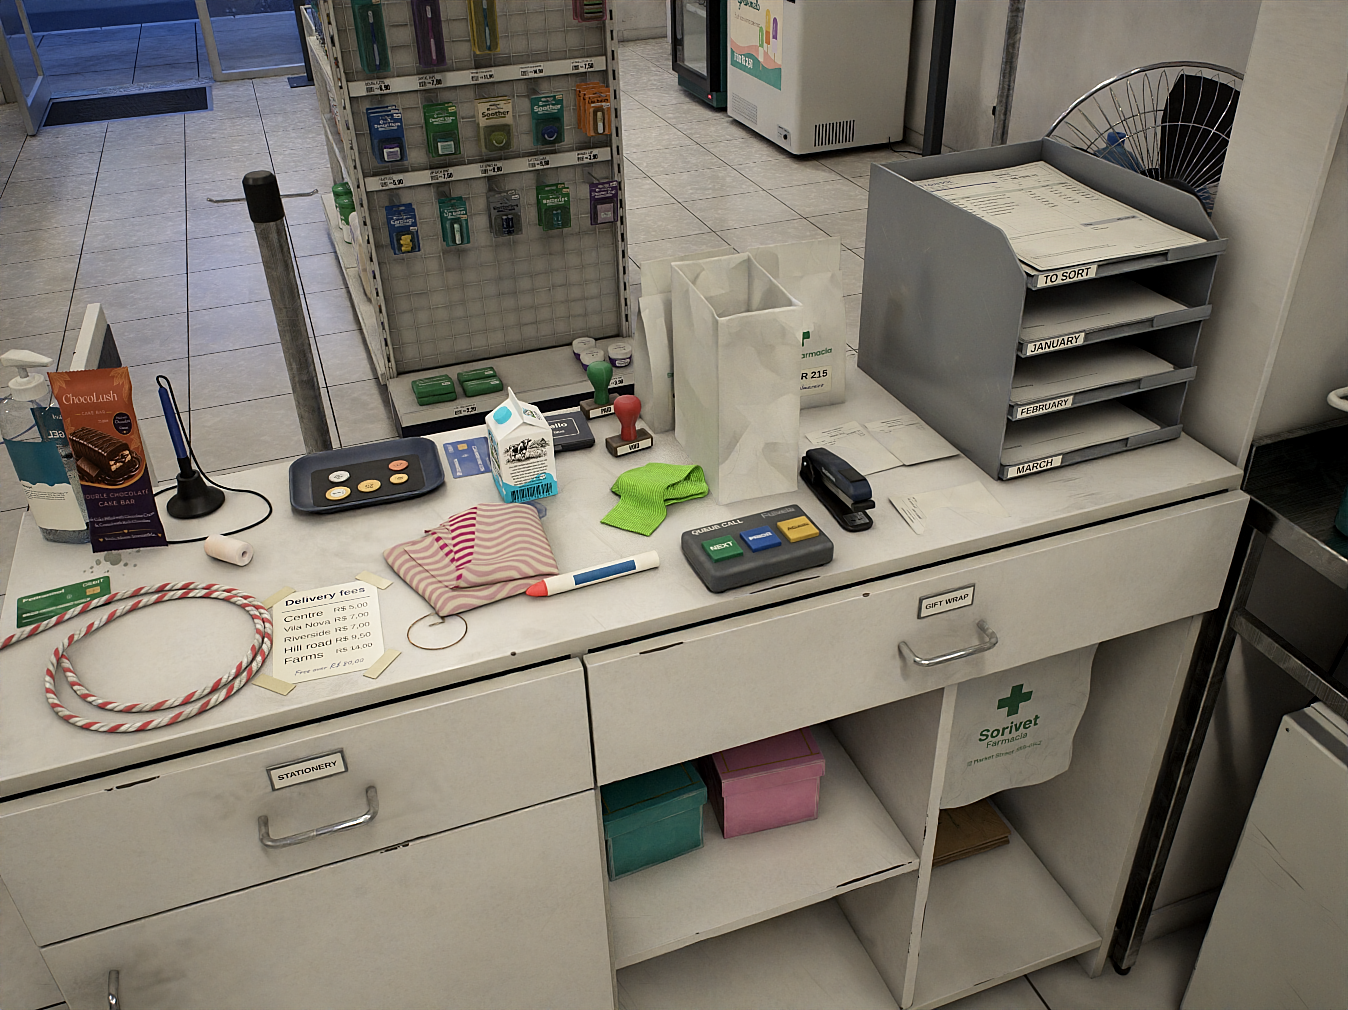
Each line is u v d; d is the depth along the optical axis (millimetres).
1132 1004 1743
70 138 6172
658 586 1136
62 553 1213
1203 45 3814
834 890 1434
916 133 5570
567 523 1235
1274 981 1496
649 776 1444
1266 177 1186
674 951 1727
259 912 1083
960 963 1697
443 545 1183
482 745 1074
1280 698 1614
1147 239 1237
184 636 1090
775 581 1138
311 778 1020
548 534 1219
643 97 6596
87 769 961
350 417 3404
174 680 1037
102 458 1164
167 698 1017
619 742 1134
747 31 5613
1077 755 1688
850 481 1187
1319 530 1256
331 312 4074
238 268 4465
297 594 1140
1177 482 1272
